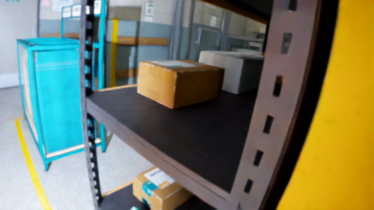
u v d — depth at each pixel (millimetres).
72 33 3556
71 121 1457
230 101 589
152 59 3676
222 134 384
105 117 422
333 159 98
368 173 84
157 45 3657
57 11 3212
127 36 3140
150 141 331
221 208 244
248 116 490
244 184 212
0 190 1036
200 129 395
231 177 264
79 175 1390
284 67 165
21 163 1350
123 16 2964
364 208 86
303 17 145
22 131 1785
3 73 2801
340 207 96
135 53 3362
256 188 202
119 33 3016
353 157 90
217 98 603
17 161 1358
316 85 235
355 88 86
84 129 526
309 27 143
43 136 1318
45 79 1220
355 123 88
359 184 88
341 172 95
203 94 543
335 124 95
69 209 1076
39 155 1502
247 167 206
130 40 3175
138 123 388
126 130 368
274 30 164
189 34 2311
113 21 2892
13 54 2850
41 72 1183
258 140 193
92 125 559
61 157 1423
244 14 995
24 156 1438
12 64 2885
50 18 3161
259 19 1144
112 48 3017
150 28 3419
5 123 1855
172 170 297
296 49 155
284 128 173
